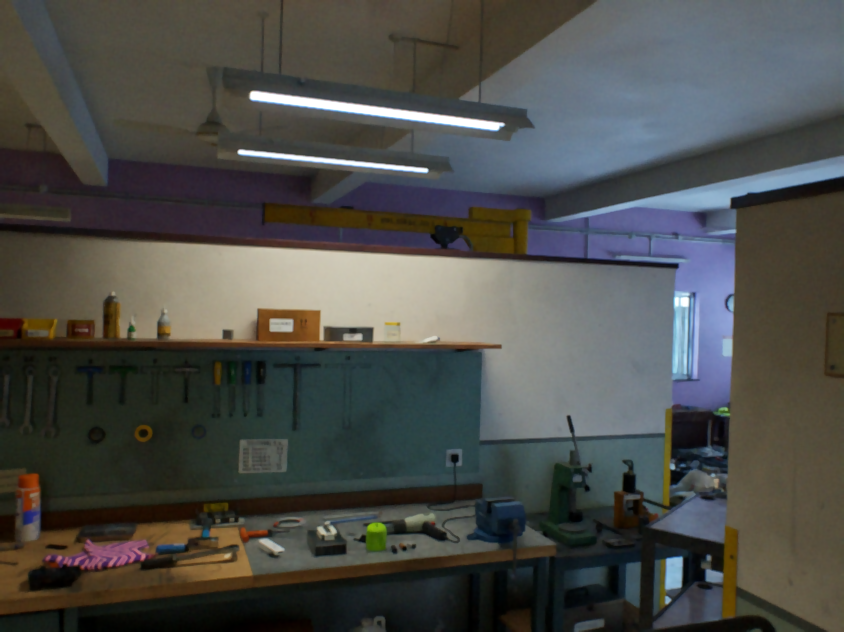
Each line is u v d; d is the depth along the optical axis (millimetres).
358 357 3283
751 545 1659
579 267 3703
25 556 2544
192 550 2653
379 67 4421
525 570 3632
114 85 4936
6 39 3304
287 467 3181
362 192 8412
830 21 3562
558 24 2999
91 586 2292
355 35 3913
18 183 7177
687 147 6284
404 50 4120
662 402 3903
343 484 3292
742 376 1696
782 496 1579
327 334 3111
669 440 3923
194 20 3767
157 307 2997
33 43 3355
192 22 3794
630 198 7539
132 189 7545
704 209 9849
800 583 1529
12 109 5633
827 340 1475
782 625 1571
